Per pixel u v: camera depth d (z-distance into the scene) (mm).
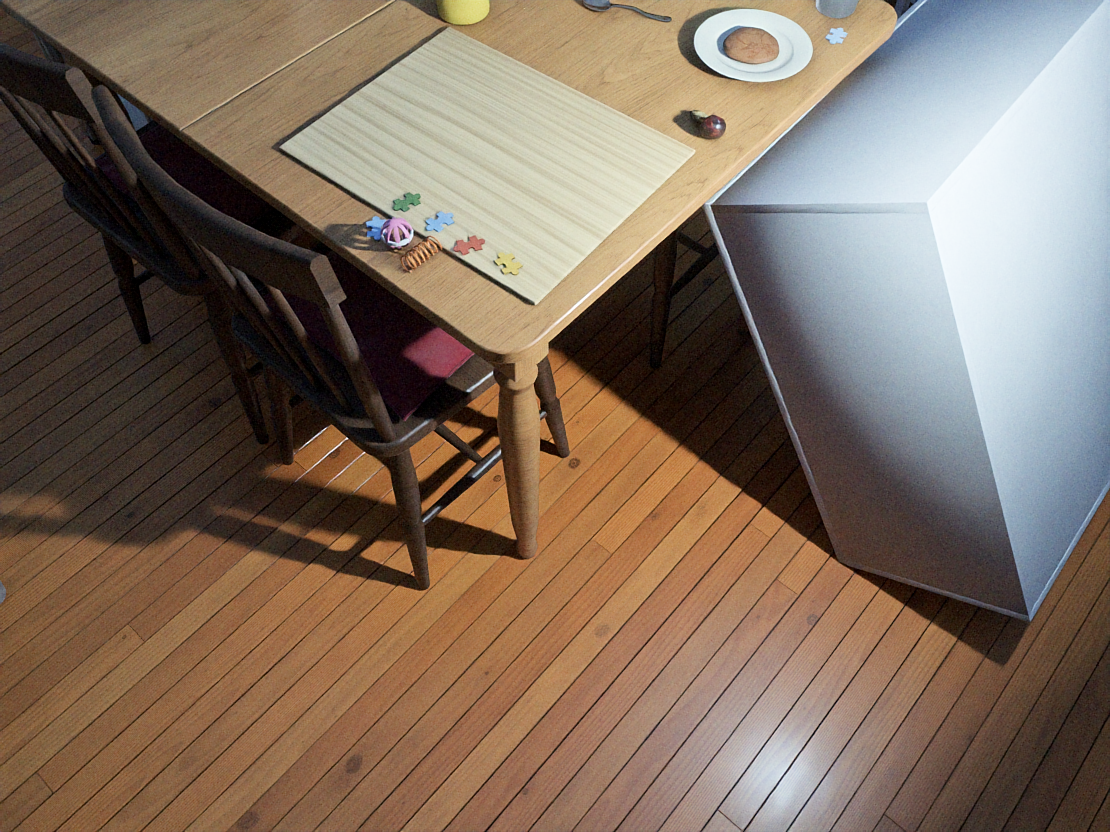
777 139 1438
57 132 2423
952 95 1306
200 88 1350
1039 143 1278
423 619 1699
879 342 1317
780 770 1555
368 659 1658
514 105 1321
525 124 1299
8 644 1672
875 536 1630
